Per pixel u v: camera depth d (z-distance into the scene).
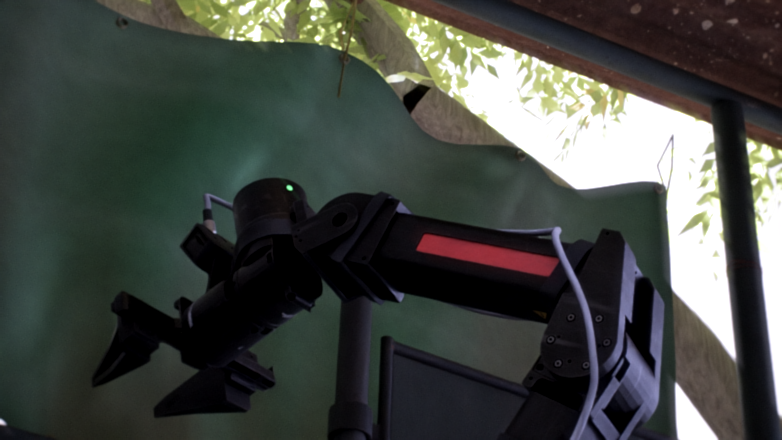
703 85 3.207
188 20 5.246
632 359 1.190
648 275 3.038
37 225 2.470
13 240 2.428
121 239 2.492
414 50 5.309
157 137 2.618
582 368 1.173
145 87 2.686
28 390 2.324
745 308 2.945
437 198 2.886
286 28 6.441
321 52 2.878
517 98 5.306
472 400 2.418
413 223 1.335
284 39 6.700
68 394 2.335
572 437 1.148
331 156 2.825
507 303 1.284
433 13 3.163
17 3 2.633
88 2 2.719
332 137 2.837
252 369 1.464
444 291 1.319
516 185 2.967
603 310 1.192
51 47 2.655
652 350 1.238
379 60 5.467
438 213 2.861
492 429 2.410
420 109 5.005
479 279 1.278
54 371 2.354
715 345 4.771
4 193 2.451
